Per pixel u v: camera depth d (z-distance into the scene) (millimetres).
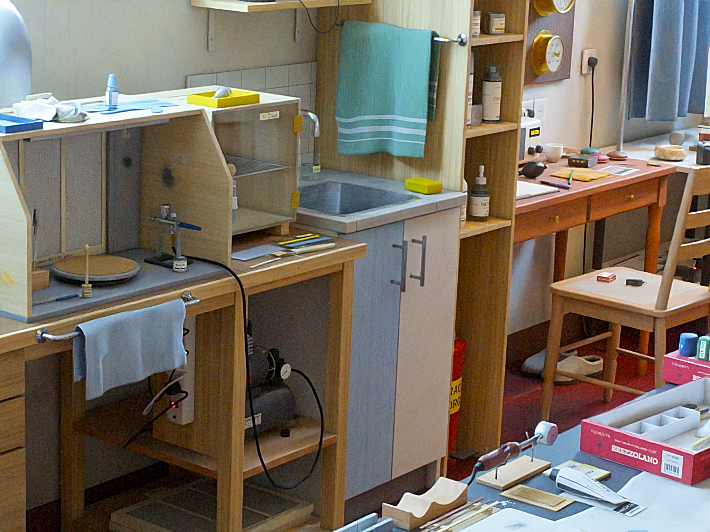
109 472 4430
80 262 3631
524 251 5932
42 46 3980
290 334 4321
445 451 4731
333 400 4191
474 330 4964
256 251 3955
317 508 4364
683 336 3282
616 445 2841
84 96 4117
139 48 4238
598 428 2862
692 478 2747
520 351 6034
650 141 6408
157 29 4277
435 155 4603
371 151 4638
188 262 3766
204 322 3871
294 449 4087
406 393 4519
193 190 3780
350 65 4630
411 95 4525
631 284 5273
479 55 4794
